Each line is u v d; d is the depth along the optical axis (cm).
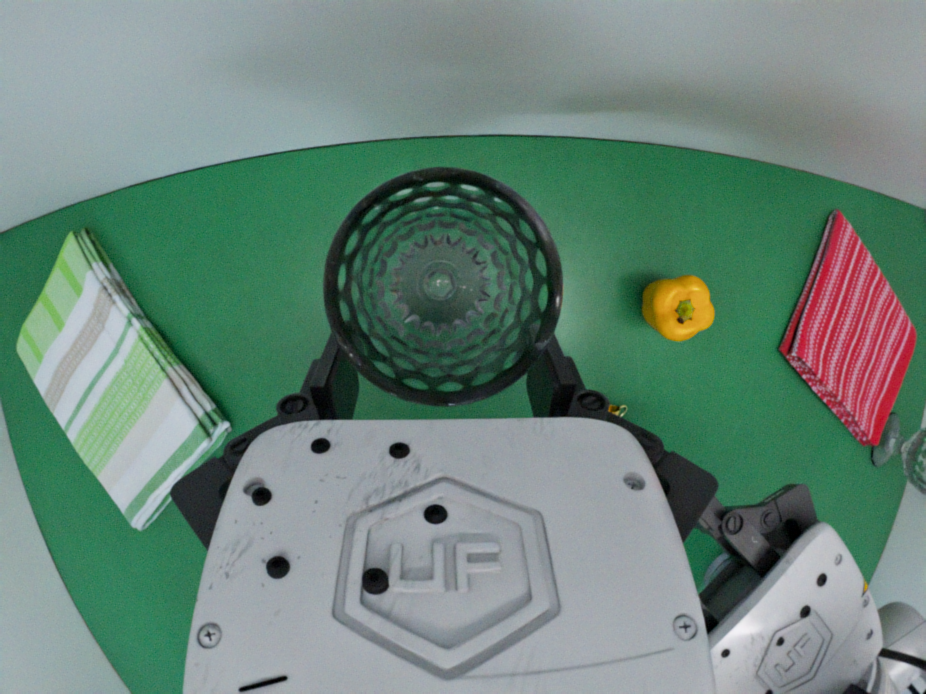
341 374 14.6
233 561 6.6
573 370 15.3
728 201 29.4
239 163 27.2
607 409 12.5
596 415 12.3
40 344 26.2
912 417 34.7
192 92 15.5
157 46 10.8
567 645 5.4
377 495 8.1
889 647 12.1
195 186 27.2
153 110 16.0
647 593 6.2
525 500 8.0
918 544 31.4
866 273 29.8
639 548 7.0
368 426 9.8
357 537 7.2
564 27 13.6
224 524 7.3
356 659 5.2
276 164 27.4
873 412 32.1
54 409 27.4
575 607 6.0
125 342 27.0
